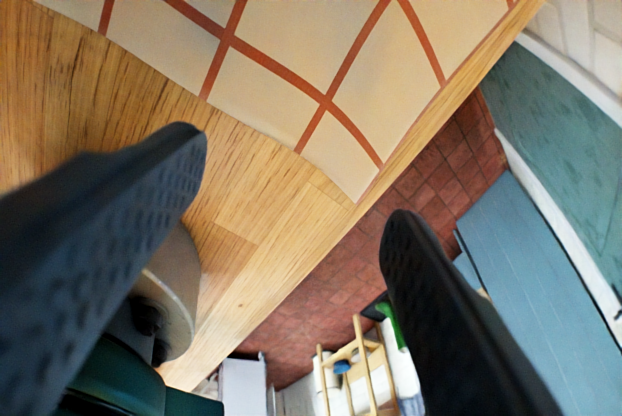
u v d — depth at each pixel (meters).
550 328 1.048
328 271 1.851
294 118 0.143
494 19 0.120
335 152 0.160
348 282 1.979
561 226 1.010
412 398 1.944
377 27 0.120
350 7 0.113
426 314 0.054
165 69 0.114
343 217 0.196
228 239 0.191
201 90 0.124
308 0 0.109
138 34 0.101
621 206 0.415
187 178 0.064
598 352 0.815
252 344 2.373
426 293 0.054
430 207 1.641
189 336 0.174
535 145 0.861
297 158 0.160
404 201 1.567
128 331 0.131
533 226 1.281
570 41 0.343
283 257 0.212
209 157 0.149
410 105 0.148
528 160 1.049
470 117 1.276
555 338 1.011
